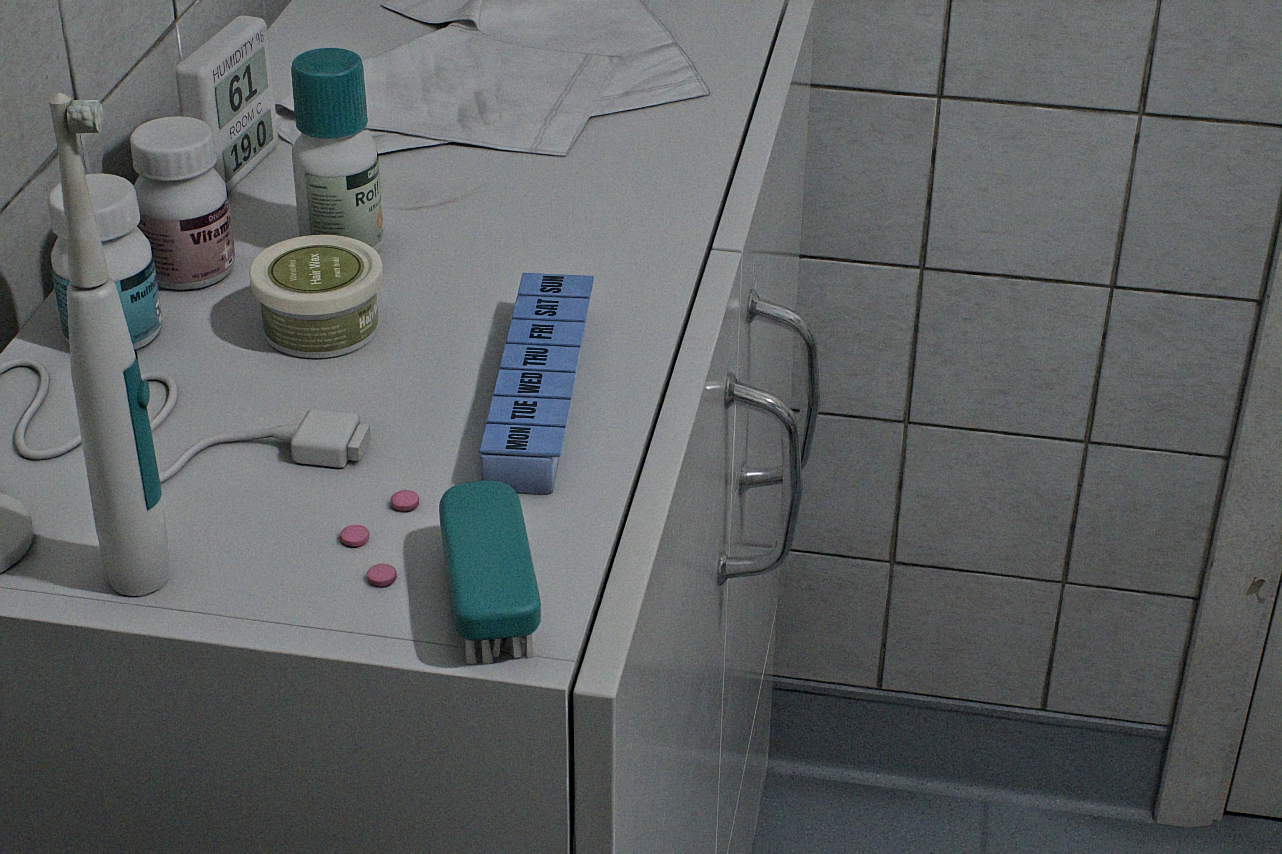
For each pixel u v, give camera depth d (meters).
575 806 0.880
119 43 1.219
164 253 1.084
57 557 0.909
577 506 0.944
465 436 0.989
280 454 0.976
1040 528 1.785
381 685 0.858
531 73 1.322
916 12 1.540
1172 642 1.829
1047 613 1.836
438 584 0.896
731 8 1.423
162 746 0.904
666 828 1.089
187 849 0.940
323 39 1.374
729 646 1.345
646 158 1.234
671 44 1.367
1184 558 1.775
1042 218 1.617
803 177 1.528
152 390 1.020
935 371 1.714
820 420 1.763
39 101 1.123
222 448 0.979
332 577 0.899
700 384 1.033
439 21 1.386
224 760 0.902
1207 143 1.556
